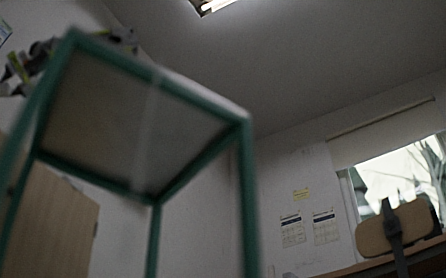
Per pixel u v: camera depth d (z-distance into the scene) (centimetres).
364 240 121.5
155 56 266.6
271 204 290.2
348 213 253.4
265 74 282.1
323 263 232.4
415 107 264.1
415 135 248.8
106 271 150.6
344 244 232.7
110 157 86.7
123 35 104.5
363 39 252.0
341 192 261.7
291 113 317.1
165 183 95.8
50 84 47.4
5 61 131.9
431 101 257.3
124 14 235.5
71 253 90.9
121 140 81.5
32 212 83.2
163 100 71.8
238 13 238.3
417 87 275.5
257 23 244.8
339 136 293.0
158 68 60.9
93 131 78.9
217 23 244.8
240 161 67.7
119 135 80.1
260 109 313.1
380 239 117.0
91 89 68.8
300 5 232.0
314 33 250.3
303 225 261.4
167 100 71.8
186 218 237.0
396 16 232.6
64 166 87.0
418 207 112.8
